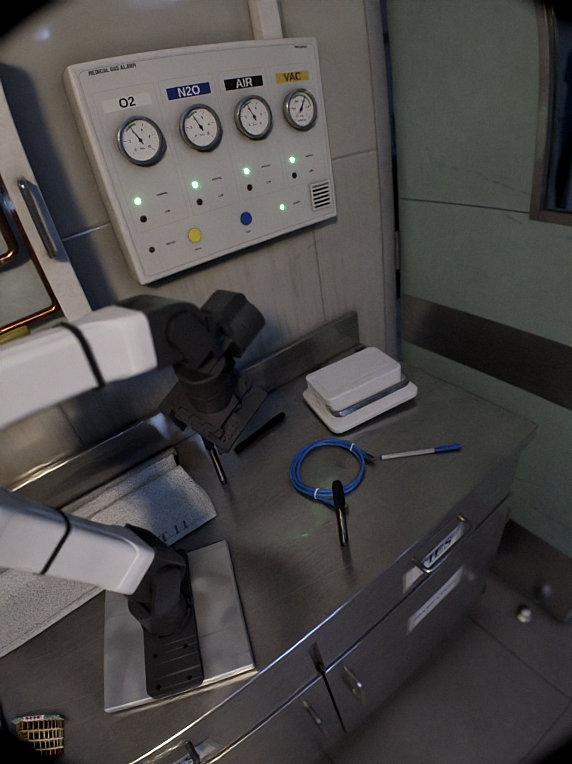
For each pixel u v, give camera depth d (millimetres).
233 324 448
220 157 614
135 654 477
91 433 731
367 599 583
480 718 965
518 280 793
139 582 412
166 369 773
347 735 994
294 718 624
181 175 591
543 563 1089
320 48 688
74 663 487
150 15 513
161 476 714
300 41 605
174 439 827
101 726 417
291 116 643
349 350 1032
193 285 738
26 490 675
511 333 863
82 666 483
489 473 648
